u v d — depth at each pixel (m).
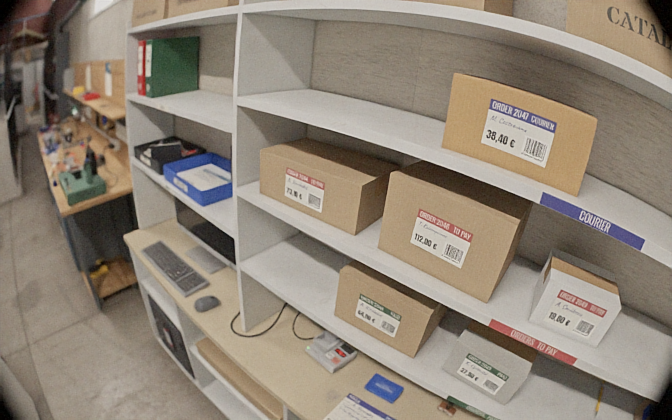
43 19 6.418
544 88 0.600
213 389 1.734
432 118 0.796
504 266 0.597
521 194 0.470
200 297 1.284
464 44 0.685
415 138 0.597
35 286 2.195
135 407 1.571
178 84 1.296
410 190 0.643
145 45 1.180
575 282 0.494
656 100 0.397
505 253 0.544
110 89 2.314
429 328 0.777
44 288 2.214
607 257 0.594
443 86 0.757
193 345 1.558
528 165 0.481
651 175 0.475
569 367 0.709
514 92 0.457
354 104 0.834
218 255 1.462
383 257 0.710
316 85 0.996
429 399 0.991
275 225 1.127
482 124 0.508
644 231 0.362
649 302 0.521
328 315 0.892
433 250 0.645
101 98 2.534
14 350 1.533
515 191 0.476
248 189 0.935
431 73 0.764
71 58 3.641
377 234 0.789
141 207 1.659
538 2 0.543
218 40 1.226
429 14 0.468
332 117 0.675
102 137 2.796
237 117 0.851
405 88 0.822
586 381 0.654
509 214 0.549
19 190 3.533
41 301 2.073
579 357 0.454
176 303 1.311
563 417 0.567
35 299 2.065
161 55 1.172
